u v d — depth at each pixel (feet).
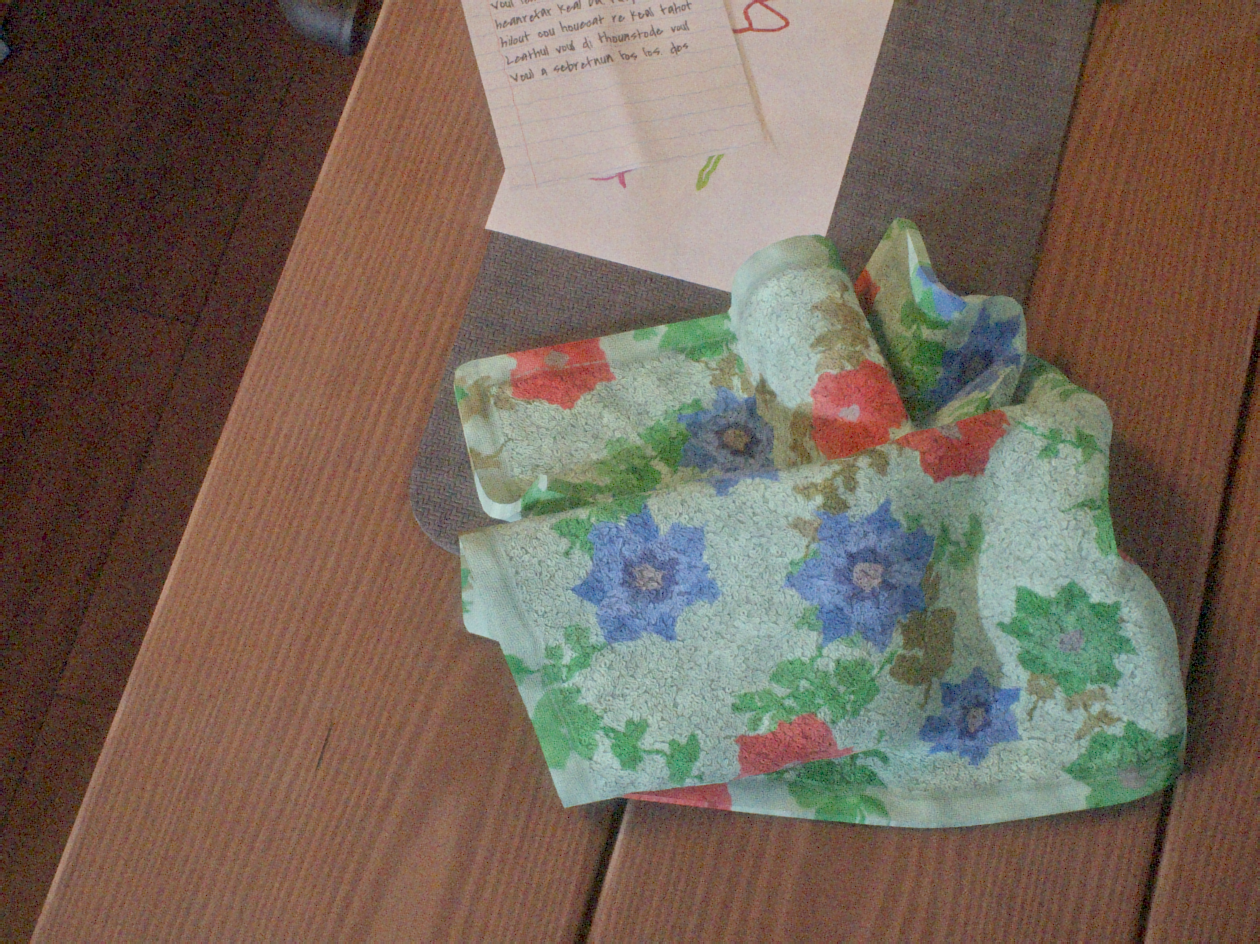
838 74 2.790
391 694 2.502
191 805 2.452
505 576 2.375
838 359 2.482
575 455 2.587
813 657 2.385
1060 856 2.458
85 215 5.802
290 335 2.655
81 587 5.443
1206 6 2.853
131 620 5.417
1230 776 2.494
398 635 2.527
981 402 2.515
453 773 2.472
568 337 2.655
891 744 2.446
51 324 5.690
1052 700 2.466
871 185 2.738
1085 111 2.793
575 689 2.404
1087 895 2.444
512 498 2.559
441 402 2.622
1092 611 2.400
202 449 5.579
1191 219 2.743
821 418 2.480
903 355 2.543
